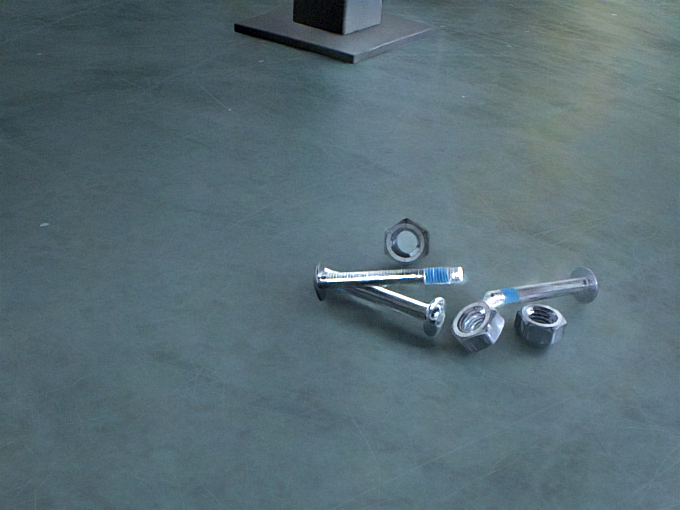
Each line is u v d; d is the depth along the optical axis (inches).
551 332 13.95
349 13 22.85
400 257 15.30
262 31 23.30
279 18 24.05
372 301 14.57
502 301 13.99
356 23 23.25
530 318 14.17
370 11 23.44
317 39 22.86
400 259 15.31
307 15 23.41
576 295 15.08
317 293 14.44
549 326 13.97
